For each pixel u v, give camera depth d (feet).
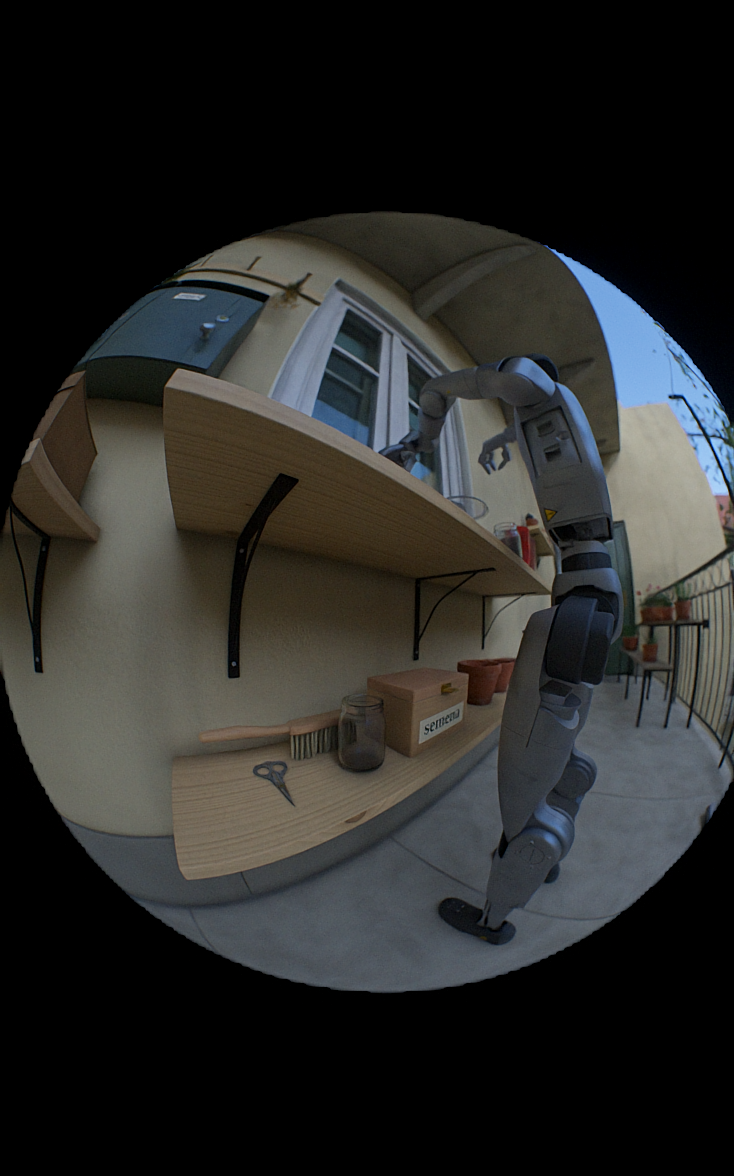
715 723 3.228
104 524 0.673
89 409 0.410
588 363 3.719
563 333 3.157
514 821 0.742
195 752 0.936
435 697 1.387
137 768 0.681
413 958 0.412
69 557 0.534
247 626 1.231
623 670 7.248
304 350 1.613
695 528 5.026
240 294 0.663
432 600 2.451
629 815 1.188
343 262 1.631
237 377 1.084
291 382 1.561
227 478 0.621
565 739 0.681
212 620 1.096
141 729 0.755
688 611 2.598
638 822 1.008
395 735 1.319
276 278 0.968
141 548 0.832
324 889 1.068
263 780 0.881
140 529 0.821
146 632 0.846
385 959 0.411
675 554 5.995
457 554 1.434
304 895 0.969
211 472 0.574
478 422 4.145
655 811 0.981
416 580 2.258
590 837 1.190
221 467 0.560
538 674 0.779
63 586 0.512
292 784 0.895
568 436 0.851
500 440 1.959
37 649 0.349
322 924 0.710
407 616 2.169
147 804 0.650
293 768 1.029
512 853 0.683
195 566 1.039
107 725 0.620
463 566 1.723
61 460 0.257
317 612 1.553
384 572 1.994
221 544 1.137
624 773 1.941
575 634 0.697
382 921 0.791
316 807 0.763
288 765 1.049
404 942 0.580
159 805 0.700
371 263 2.153
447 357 3.643
